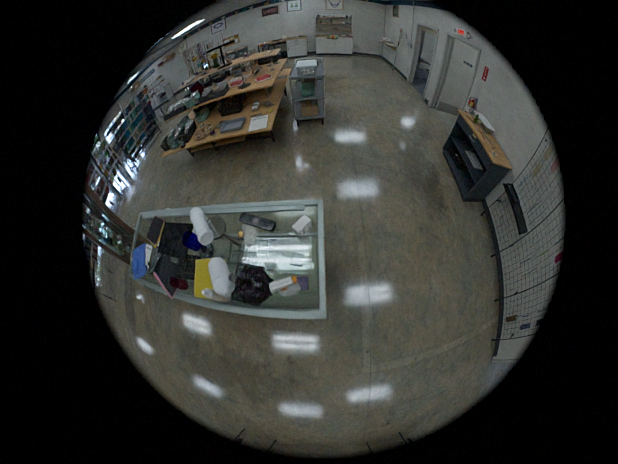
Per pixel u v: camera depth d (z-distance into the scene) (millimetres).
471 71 1718
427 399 939
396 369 1236
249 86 1757
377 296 1588
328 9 2772
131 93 2676
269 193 2083
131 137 2122
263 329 1461
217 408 850
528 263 884
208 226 802
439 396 914
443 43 1483
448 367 1126
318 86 2328
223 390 1055
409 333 1403
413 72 3238
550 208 562
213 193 2116
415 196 2038
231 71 1526
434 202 2002
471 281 1558
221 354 1296
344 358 1337
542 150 543
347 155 2309
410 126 2628
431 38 2930
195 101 1667
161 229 858
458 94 2428
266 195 2073
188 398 786
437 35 1449
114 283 1383
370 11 2687
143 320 1267
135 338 1026
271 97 2208
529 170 848
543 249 671
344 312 1536
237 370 1229
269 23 3164
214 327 1430
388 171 2195
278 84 2419
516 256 1203
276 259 1256
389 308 1531
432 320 1433
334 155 2311
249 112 2058
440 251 1743
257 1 1744
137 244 1259
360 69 3813
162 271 745
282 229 1893
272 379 1217
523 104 576
